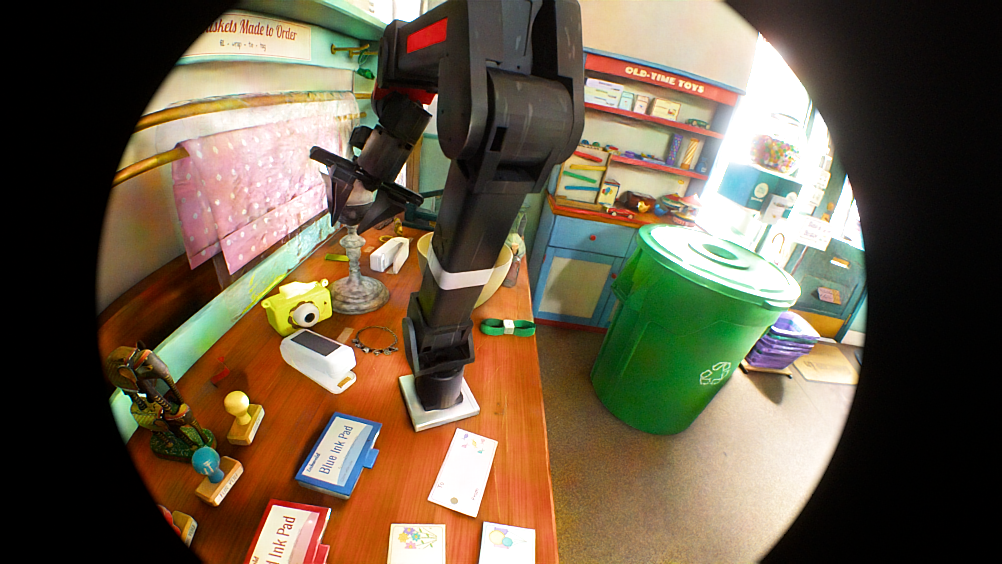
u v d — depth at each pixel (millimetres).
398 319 606
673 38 1611
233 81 527
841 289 2325
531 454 412
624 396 1544
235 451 352
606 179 1965
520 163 226
